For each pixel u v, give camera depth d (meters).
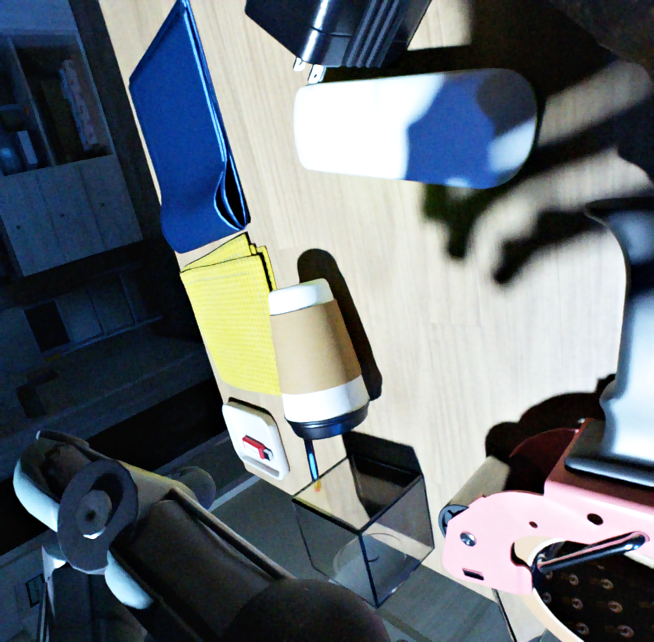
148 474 0.077
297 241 0.325
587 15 0.114
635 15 0.103
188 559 0.063
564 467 0.172
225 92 0.315
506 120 0.164
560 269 0.187
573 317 0.190
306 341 0.289
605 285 0.174
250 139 0.316
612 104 0.148
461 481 0.290
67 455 0.086
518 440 0.241
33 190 2.193
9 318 2.648
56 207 2.279
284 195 0.314
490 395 0.245
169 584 0.060
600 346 0.185
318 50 0.165
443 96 0.172
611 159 0.154
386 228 0.257
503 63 0.169
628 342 0.139
